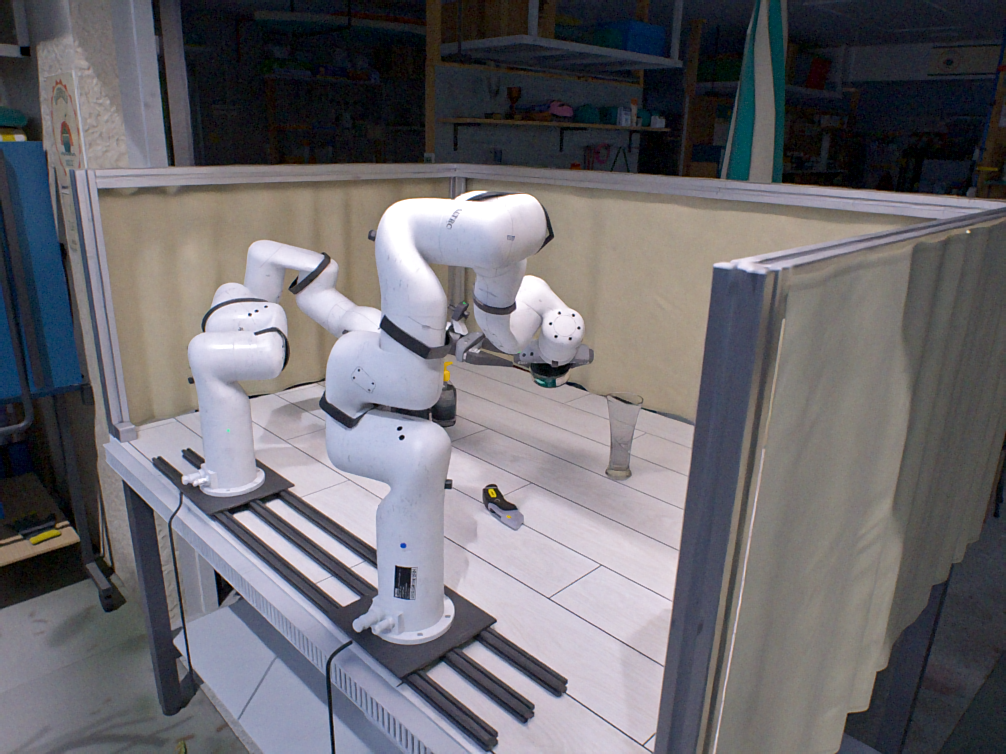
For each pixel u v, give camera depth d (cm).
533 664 97.5
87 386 228.6
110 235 163.5
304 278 156.7
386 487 150.1
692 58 545.2
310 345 209.1
